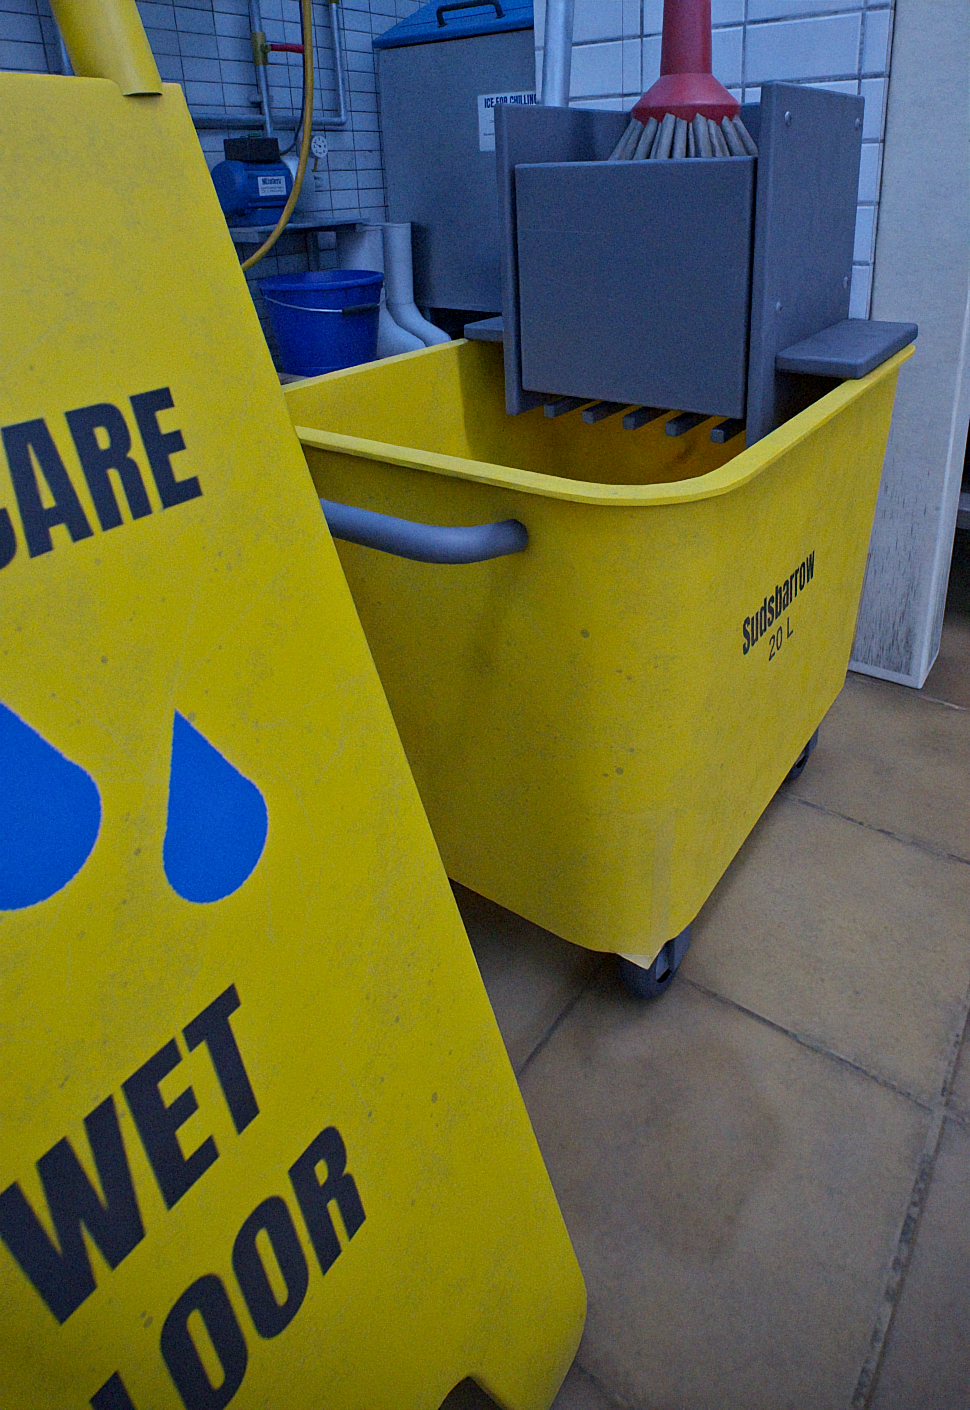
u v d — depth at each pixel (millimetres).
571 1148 455
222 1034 248
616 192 567
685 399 579
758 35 752
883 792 706
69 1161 213
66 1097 214
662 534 370
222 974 250
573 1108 475
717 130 586
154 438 245
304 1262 264
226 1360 241
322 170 2299
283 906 268
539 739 433
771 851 649
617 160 563
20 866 209
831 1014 522
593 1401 358
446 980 323
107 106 241
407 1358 294
